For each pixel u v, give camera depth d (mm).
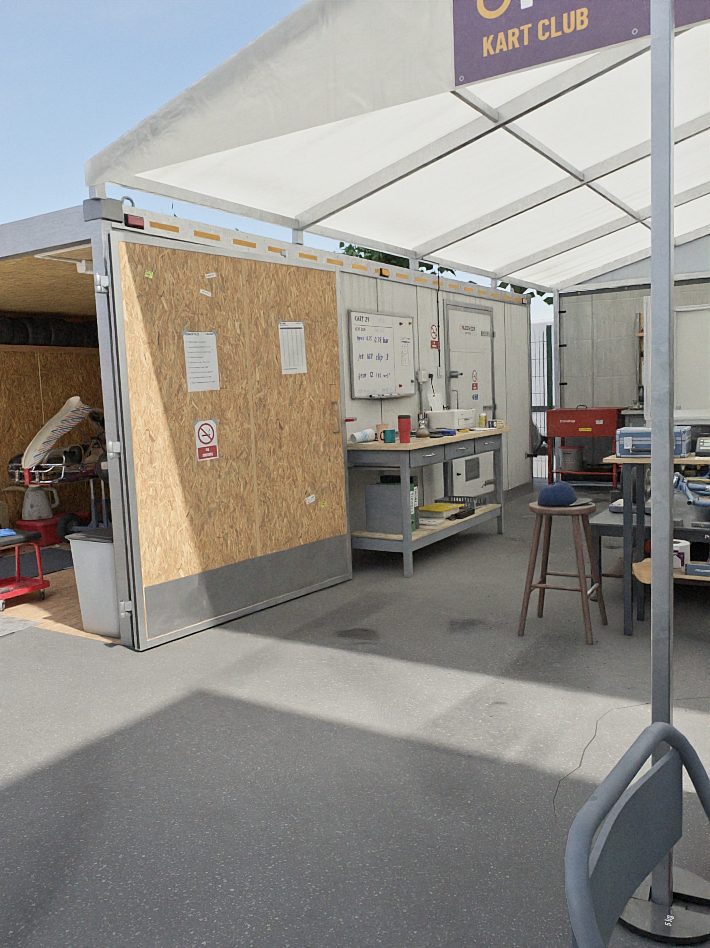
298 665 3462
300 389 4528
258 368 4258
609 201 6059
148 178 3887
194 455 3928
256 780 2449
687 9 2196
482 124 4149
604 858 792
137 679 3372
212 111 3144
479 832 2114
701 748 2538
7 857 2089
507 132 4415
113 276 3528
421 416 6088
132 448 3636
